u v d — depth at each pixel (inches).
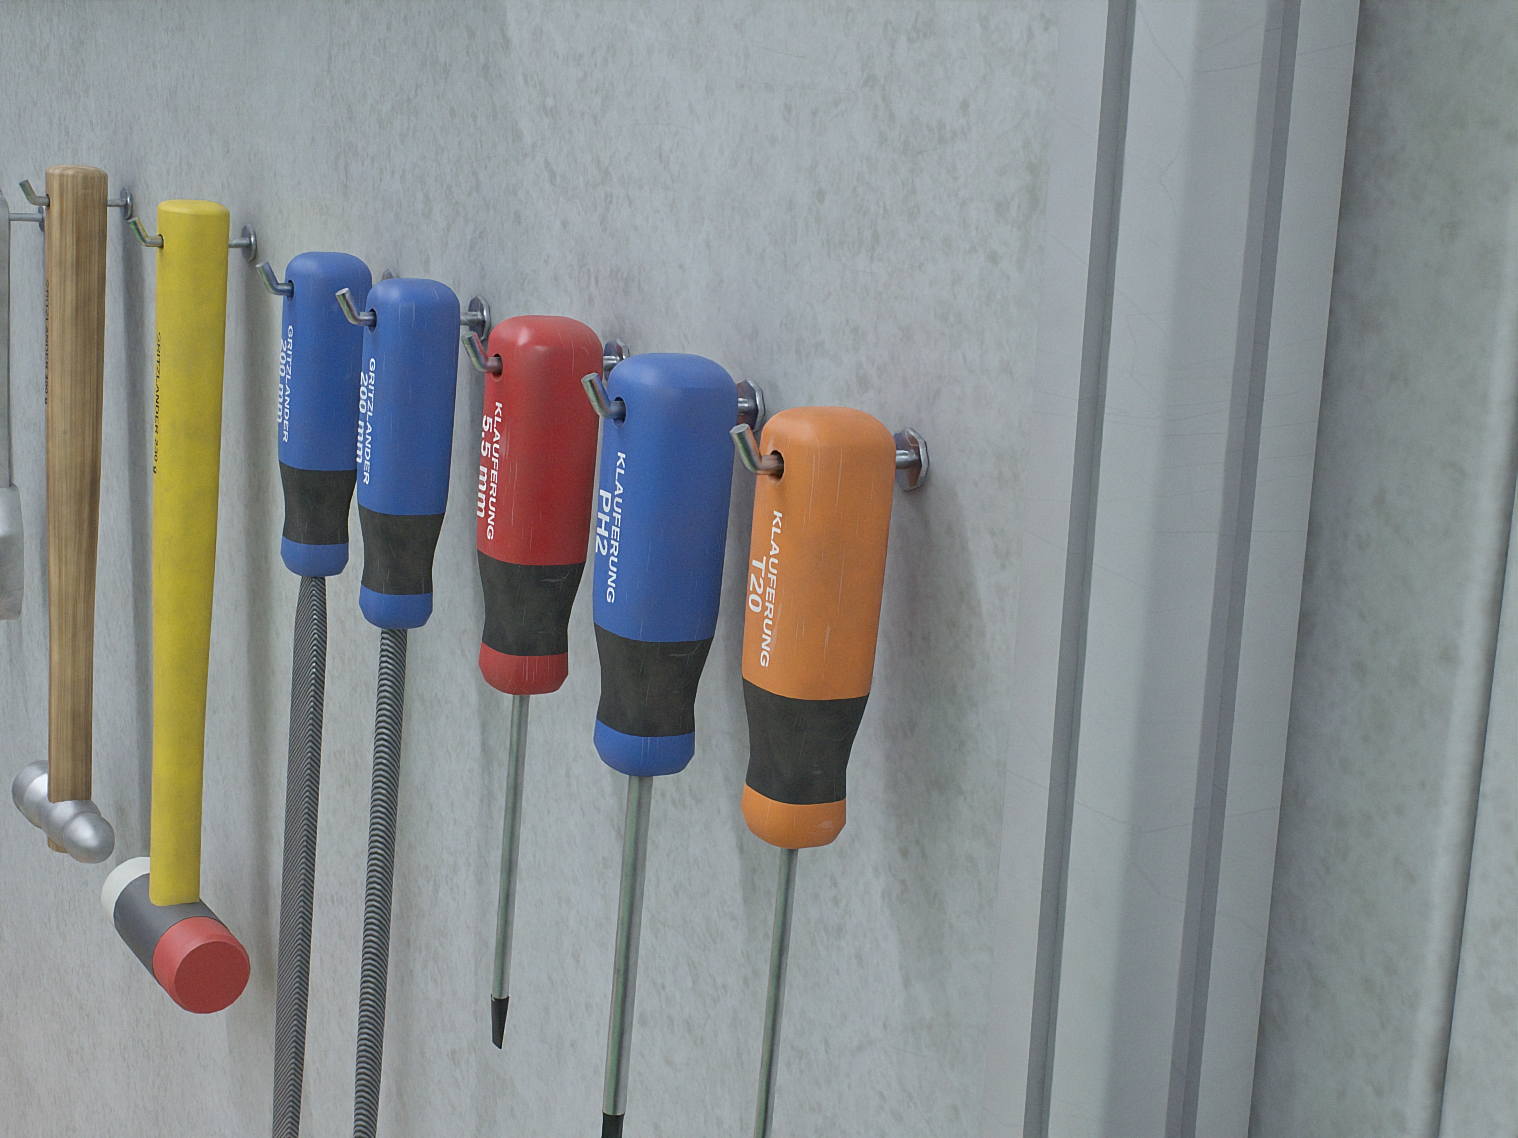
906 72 20.21
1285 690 18.08
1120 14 17.12
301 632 30.91
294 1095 31.85
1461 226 17.28
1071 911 18.23
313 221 32.72
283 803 35.76
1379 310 18.04
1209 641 17.87
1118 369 17.23
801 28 21.58
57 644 40.84
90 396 40.00
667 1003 25.40
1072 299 17.63
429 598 28.18
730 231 22.97
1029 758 18.54
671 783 24.92
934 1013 20.97
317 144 32.36
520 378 24.17
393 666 28.40
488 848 29.21
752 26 22.31
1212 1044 18.52
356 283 29.60
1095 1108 18.16
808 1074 22.95
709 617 22.52
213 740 38.52
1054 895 18.67
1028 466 18.25
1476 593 17.48
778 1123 23.53
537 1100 28.54
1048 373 17.94
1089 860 17.98
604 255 25.29
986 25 19.19
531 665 24.92
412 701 30.98
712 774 24.14
